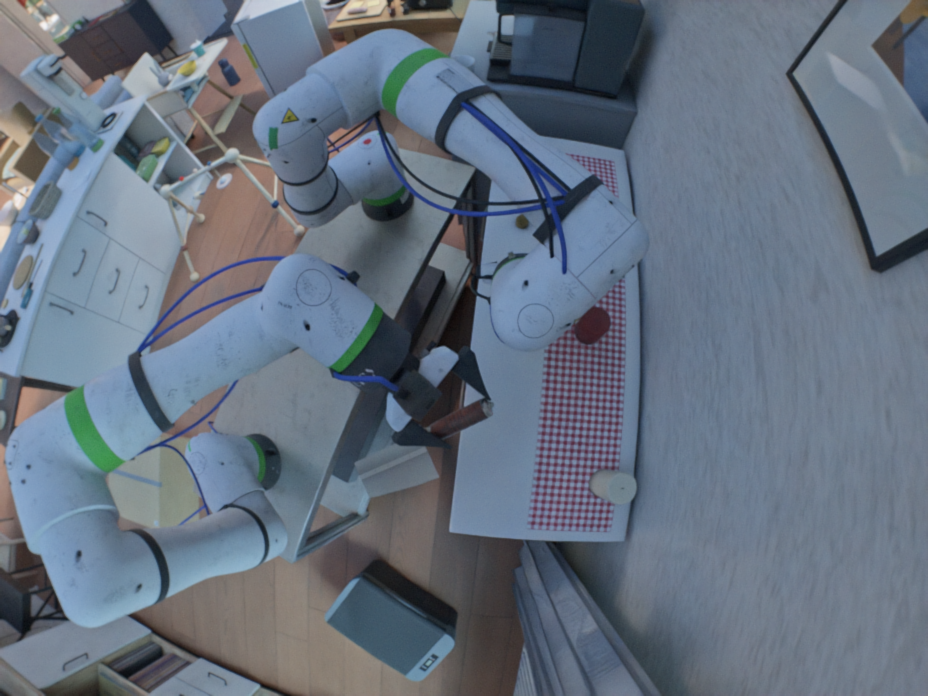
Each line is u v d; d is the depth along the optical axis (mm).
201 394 419
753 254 433
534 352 843
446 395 1606
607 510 758
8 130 1547
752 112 383
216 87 1632
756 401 413
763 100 351
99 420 289
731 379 484
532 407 815
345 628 1106
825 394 282
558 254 418
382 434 1422
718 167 510
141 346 377
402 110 427
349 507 1354
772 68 313
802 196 313
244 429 867
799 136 297
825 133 239
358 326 421
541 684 632
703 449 537
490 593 1402
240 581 1386
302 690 1242
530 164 363
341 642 1329
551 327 446
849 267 249
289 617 1352
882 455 194
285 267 373
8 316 793
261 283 1747
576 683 465
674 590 508
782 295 369
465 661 1315
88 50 1935
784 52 281
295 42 1491
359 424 1332
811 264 310
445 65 389
